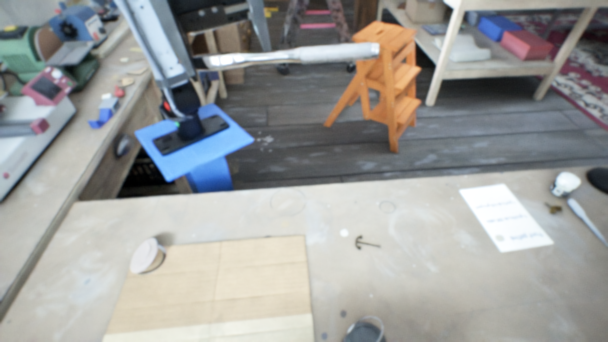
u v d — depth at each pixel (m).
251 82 2.580
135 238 0.540
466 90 2.505
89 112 0.826
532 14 3.896
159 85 0.650
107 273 0.492
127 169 0.893
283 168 1.820
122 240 0.537
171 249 0.520
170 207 0.591
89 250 0.522
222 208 0.590
